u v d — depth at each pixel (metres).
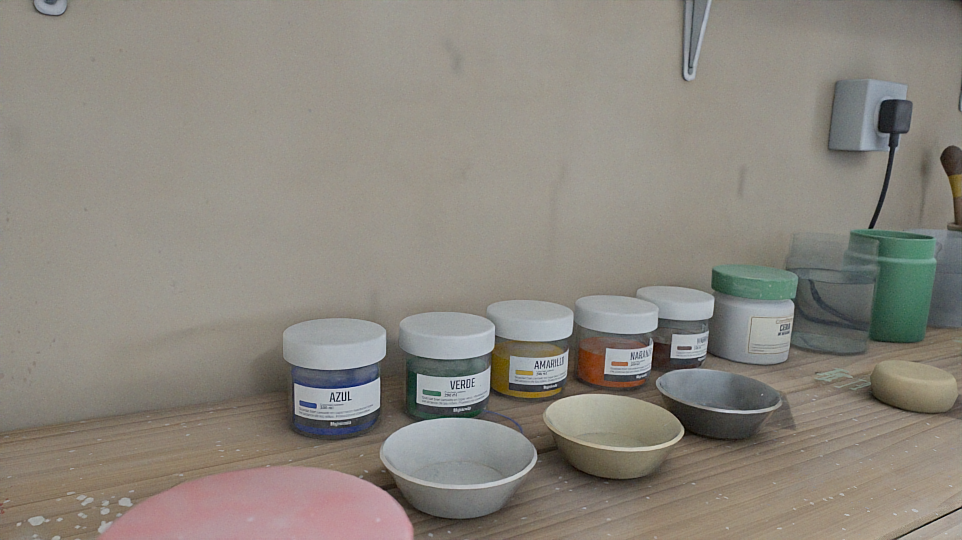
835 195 0.885
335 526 0.211
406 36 0.558
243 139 0.509
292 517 0.215
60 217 0.459
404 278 0.596
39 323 0.464
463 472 0.417
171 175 0.489
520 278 0.658
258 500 0.224
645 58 0.687
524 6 0.608
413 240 0.594
